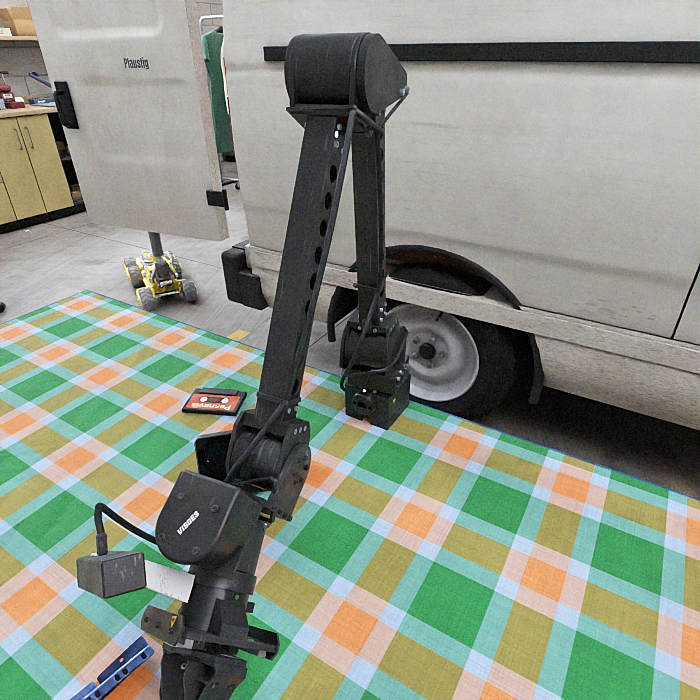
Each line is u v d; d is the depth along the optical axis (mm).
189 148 1907
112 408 880
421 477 732
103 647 524
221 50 4063
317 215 472
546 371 1550
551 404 2044
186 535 391
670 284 1251
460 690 486
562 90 1174
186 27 1669
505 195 1353
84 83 1950
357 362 748
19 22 4061
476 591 576
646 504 684
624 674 497
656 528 650
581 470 742
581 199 1258
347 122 476
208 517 396
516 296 1489
